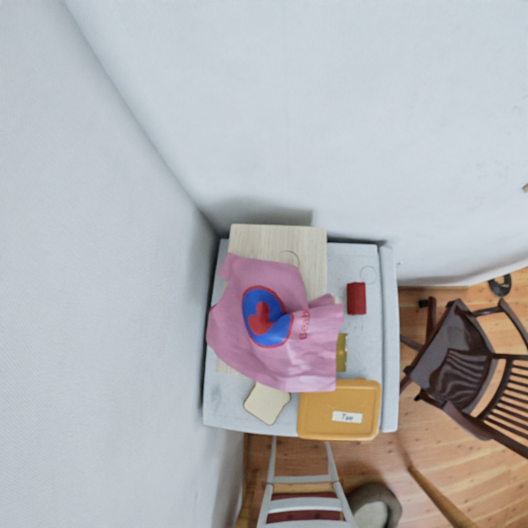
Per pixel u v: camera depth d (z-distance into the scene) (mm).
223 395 554
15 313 128
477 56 170
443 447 1078
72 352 193
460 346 942
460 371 905
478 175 359
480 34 147
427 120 274
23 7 79
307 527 450
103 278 256
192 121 310
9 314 121
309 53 212
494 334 1306
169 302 439
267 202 537
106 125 235
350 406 474
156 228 387
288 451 1150
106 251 262
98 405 219
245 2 161
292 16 174
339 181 441
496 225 533
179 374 465
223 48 207
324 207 543
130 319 312
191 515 404
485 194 410
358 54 206
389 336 596
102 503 170
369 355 579
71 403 177
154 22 168
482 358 914
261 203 542
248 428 522
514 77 173
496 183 368
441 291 1445
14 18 76
